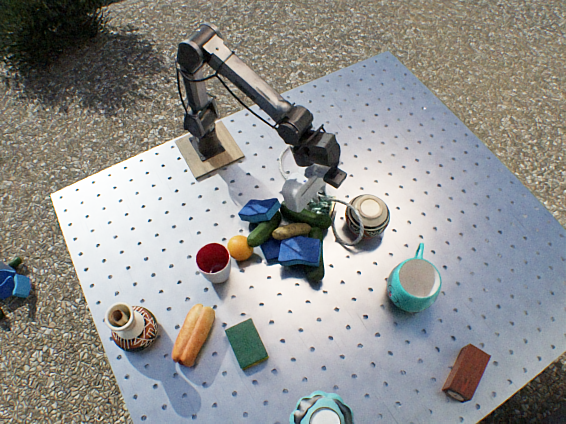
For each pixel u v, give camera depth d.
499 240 1.142
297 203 1.046
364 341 1.012
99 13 2.730
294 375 0.974
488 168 1.262
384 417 0.927
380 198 1.130
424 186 1.230
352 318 1.040
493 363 0.992
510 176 1.248
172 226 1.171
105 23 2.688
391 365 0.983
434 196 1.213
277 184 1.234
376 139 1.315
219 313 1.048
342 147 1.300
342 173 1.024
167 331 1.025
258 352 0.968
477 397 0.943
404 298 0.971
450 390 0.919
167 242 1.144
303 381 0.979
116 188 1.244
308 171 1.066
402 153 1.289
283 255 1.061
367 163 1.270
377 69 1.471
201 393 0.954
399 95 1.409
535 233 1.152
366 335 1.019
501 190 1.229
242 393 0.955
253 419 0.927
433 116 1.364
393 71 1.467
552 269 1.100
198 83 1.039
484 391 0.949
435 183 1.235
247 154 1.288
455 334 1.017
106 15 2.783
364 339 1.015
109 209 1.195
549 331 1.015
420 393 0.951
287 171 1.262
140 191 1.224
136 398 0.958
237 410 0.936
